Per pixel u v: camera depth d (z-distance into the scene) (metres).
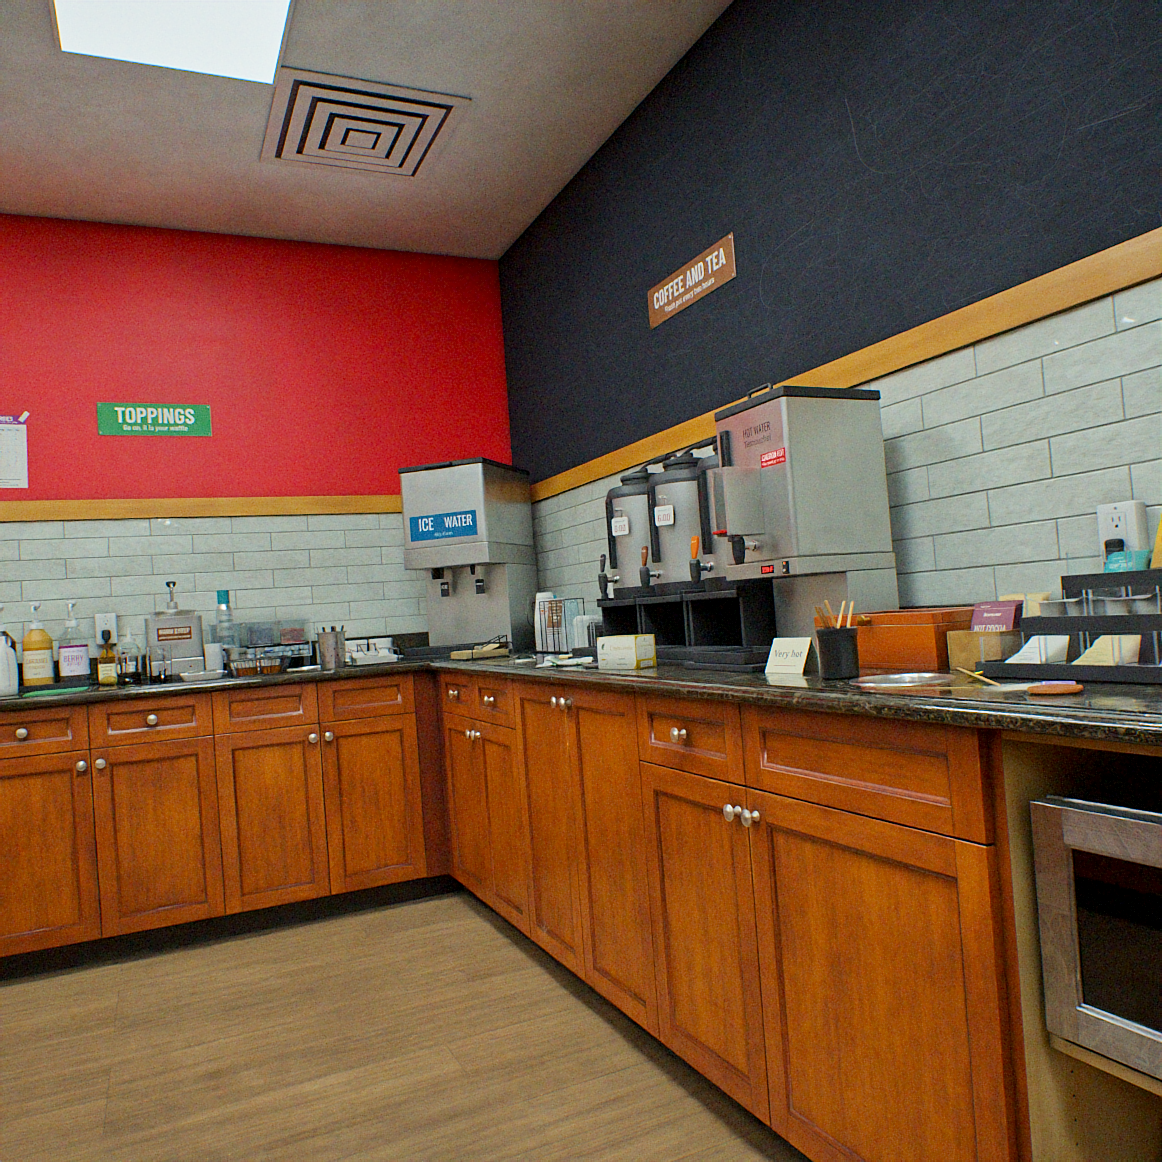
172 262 3.716
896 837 1.301
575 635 3.125
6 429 3.432
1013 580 1.815
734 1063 1.729
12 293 3.465
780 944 1.576
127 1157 1.844
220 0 2.376
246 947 3.059
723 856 1.727
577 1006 2.424
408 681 3.408
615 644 2.192
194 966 2.912
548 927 2.556
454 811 3.313
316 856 3.231
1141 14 1.520
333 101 2.898
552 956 2.762
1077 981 1.097
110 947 3.018
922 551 2.028
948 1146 1.248
